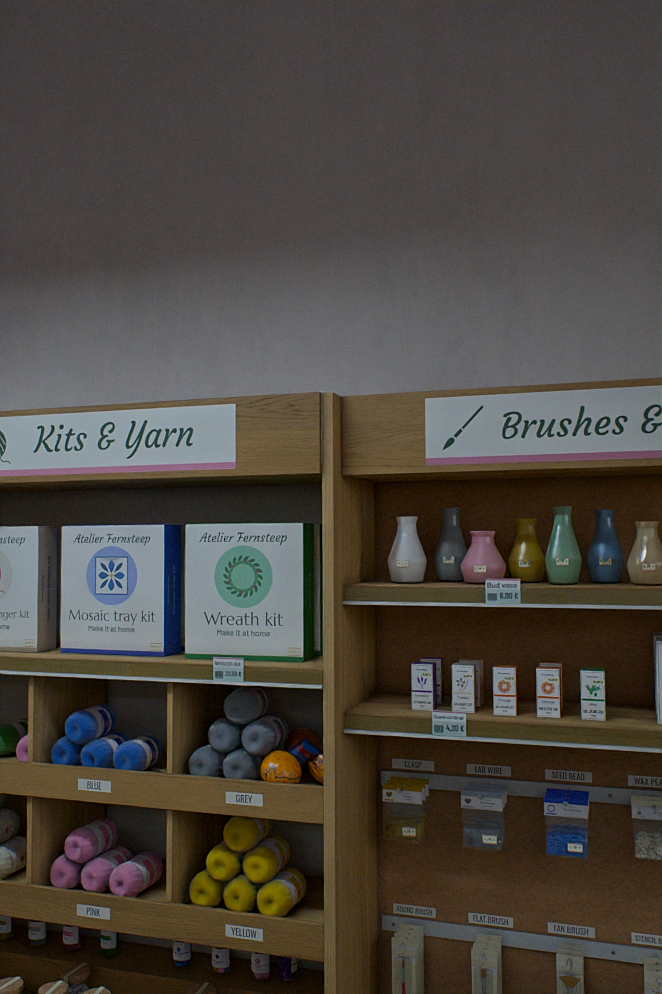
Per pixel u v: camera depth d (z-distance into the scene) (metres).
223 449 1.685
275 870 1.711
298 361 1.983
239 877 1.721
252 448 1.668
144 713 2.050
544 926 1.760
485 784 1.773
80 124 2.187
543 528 1.795
